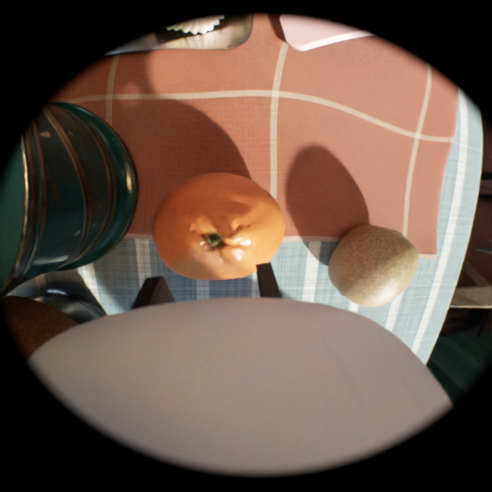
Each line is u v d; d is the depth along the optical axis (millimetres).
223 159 124
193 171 124
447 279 166
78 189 79
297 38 101
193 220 81
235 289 146
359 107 125
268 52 112
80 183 79
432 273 163
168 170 123
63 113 81
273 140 125
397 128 131
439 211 150
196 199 84
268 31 108
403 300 165
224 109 117
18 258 59
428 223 150
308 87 119
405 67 121
